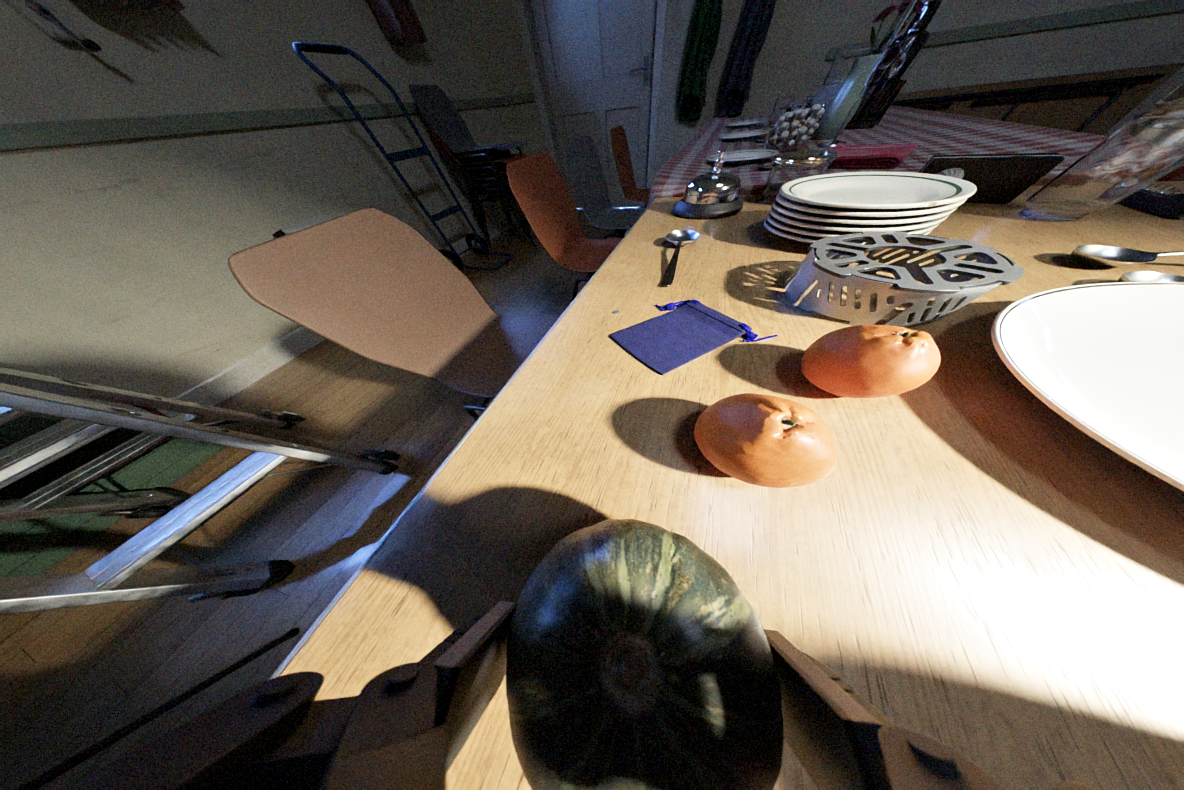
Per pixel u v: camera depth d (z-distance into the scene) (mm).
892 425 139
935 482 118
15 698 565
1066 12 1272
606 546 73
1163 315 159
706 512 118
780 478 96
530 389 180
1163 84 1387
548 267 1862
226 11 950
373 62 1355
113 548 768
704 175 366
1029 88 1464
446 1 1588
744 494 122
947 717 76
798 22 1472
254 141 1080
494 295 1643
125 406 971
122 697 552
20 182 736
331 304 404
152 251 941
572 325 229
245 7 983
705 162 654
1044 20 1301
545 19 1709
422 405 1052
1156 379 136
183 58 901
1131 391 132
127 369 956
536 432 156
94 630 636
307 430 1015
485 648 60
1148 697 75
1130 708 74
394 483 831
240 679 555
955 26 1376
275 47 1067
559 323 232
